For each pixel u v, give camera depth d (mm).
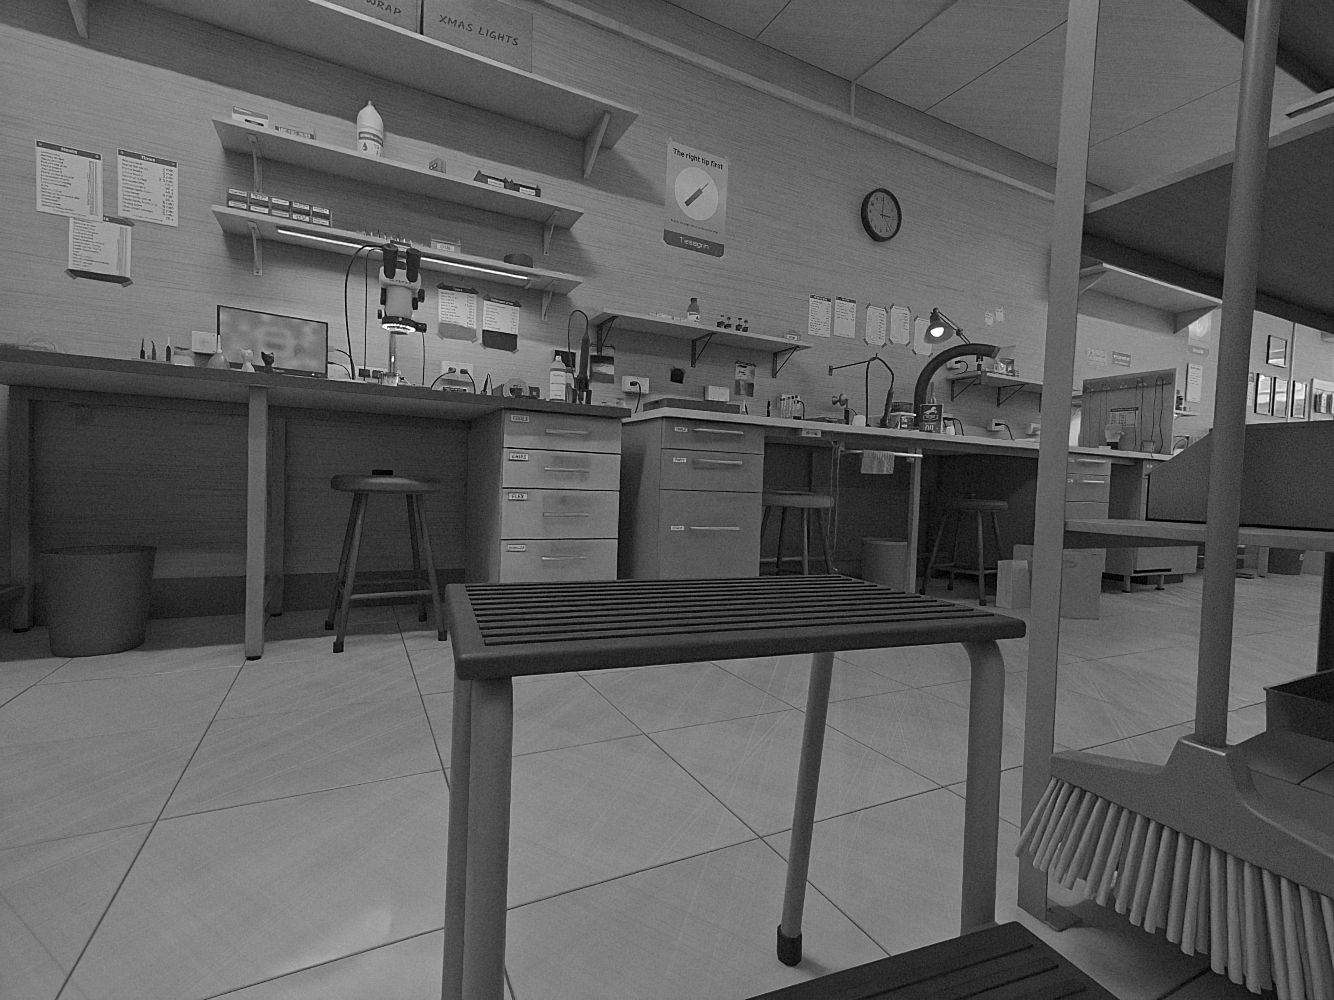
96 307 2008
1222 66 3199
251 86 2167
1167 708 1574
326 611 2303
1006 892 823
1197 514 797
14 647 1752
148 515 2088
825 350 3375
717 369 3069
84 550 1819
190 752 1142
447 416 2320
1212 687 581
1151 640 2321
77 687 1457
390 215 2377
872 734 1326
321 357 2138
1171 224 763
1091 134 3800
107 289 2018
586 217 2729
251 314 2020
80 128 1976
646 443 2179
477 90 2386
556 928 725
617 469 2123
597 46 2719
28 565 1902
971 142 3818
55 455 1979
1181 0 2788
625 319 2658
